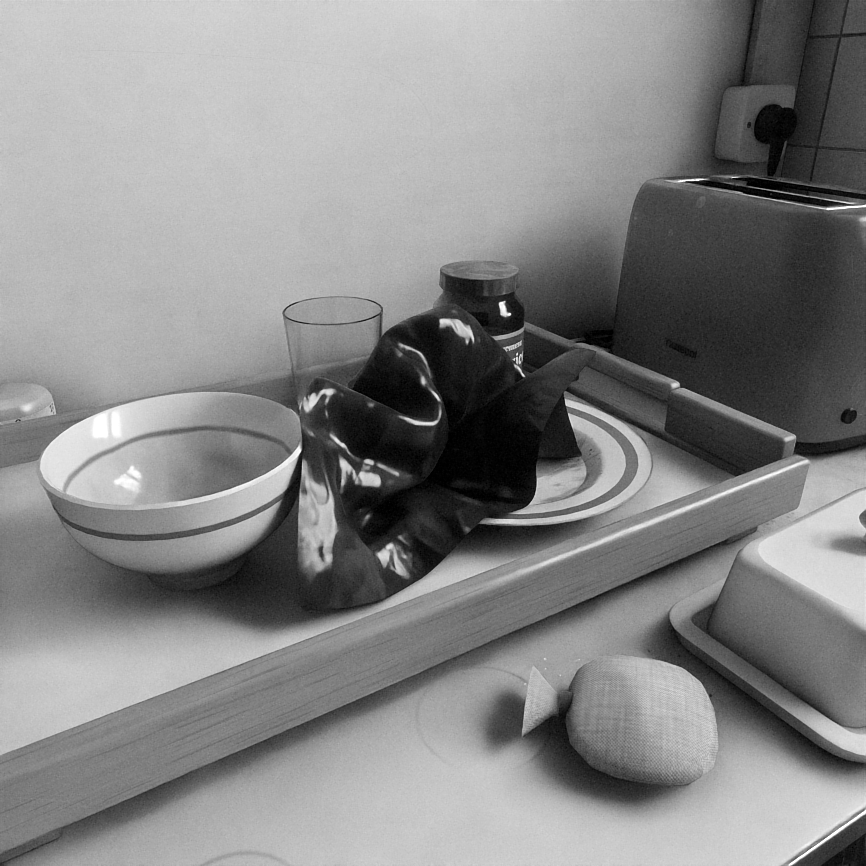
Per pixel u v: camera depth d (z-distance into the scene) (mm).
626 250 724
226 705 296
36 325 586
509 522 418
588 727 322
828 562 364
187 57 567
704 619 403
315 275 684
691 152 850
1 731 309
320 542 366
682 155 845
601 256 843
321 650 314
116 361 626
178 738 290
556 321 847
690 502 421
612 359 590
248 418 443
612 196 818
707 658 376
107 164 568
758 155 854
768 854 291
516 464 447
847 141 853
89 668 342
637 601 432
